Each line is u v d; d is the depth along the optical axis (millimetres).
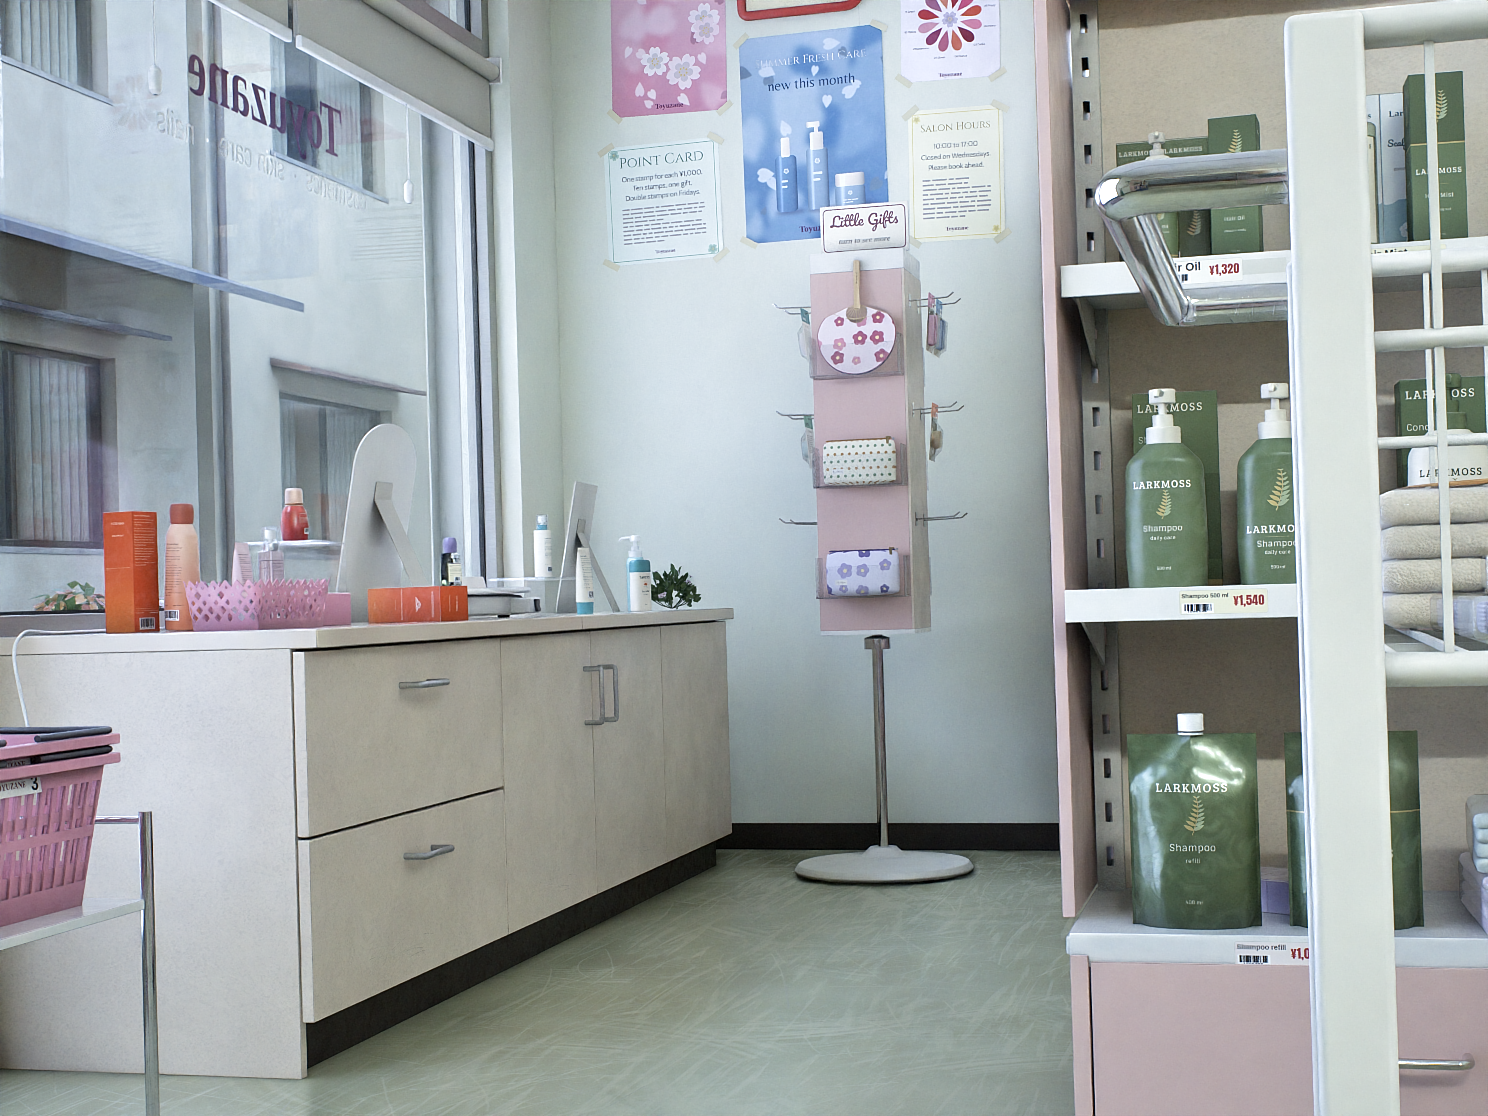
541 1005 3219
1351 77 592
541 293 5151
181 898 2809
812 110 5094
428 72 4578
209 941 2798
